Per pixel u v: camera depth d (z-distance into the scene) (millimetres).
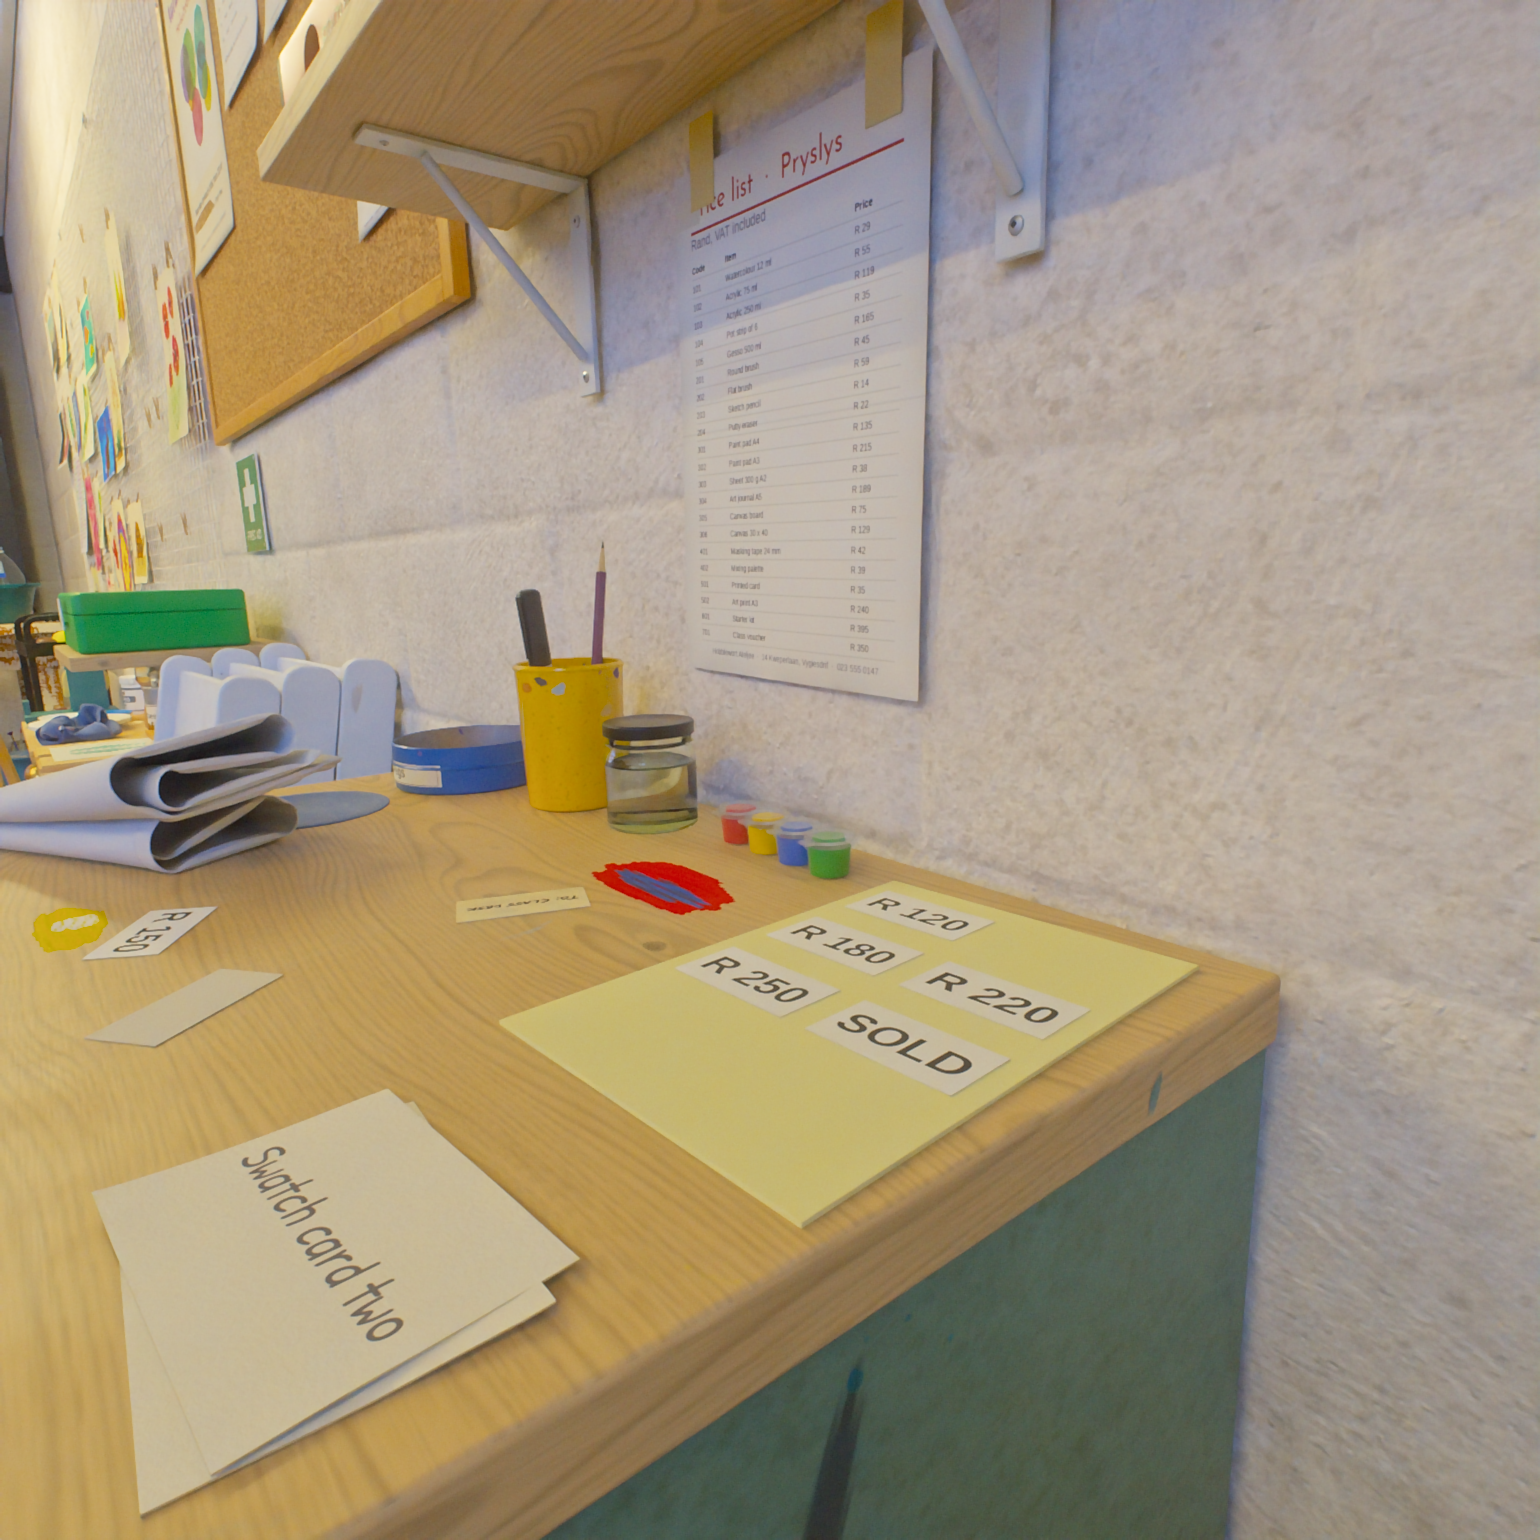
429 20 475
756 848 529
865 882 479
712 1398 207
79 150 2426
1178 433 381
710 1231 228
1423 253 306
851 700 546
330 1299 206
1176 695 394
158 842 548
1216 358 362
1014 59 399
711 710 654
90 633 1367
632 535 702
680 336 612
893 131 457
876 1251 234
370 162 635
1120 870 427
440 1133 272
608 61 517
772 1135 263
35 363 4855
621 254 663
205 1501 164
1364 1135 359
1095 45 381
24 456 5634
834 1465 242
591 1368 190
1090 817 434
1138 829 417
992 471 451
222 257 1471
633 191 636
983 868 490
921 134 445
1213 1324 376
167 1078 306
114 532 3024
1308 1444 398
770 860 519
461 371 888
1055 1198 290
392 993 364
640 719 595
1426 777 329
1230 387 360
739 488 588
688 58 516
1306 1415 395
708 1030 324
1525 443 295
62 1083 304
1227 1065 342
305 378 1209
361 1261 218
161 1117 284
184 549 2197
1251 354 353
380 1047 323
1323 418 338
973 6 422
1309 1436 395
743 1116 273
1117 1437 338
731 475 592
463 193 690
